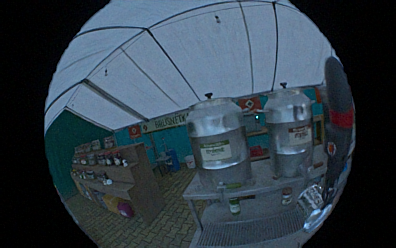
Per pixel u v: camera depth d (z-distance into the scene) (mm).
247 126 2910
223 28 1634
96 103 3057
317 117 2445
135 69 2271
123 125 4675
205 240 559
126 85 2652
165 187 2904
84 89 2392
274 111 525
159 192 2131
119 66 2091
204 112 565
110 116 3857
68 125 2829
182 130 4214
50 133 1820
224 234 600
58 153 2148
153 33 1644
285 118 488
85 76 2007
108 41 1181
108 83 2503
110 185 1659
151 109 3817
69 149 2736
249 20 1458
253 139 3699
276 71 2575
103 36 943
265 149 3246
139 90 2869
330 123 156
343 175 452
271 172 628
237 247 465
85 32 476
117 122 4341
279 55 2105
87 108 3150
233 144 560
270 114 555
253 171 705
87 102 2890
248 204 826
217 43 1921
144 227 1554
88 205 1996
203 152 585
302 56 1916
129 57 1979
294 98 464
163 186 2969
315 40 1322
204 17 1451
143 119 4310
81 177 1999
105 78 2329
